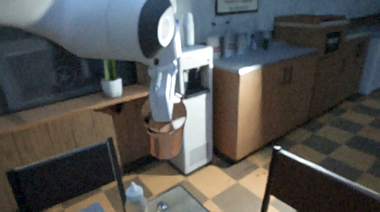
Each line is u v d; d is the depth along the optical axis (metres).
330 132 2.679
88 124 1.833
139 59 0.361
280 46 2.604
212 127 2.279
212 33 2.125
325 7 3.410
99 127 1.893
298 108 2.539
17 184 0.914
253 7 2.513
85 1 0.341
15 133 1.554
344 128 2.744
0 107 1.500
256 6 2.536
